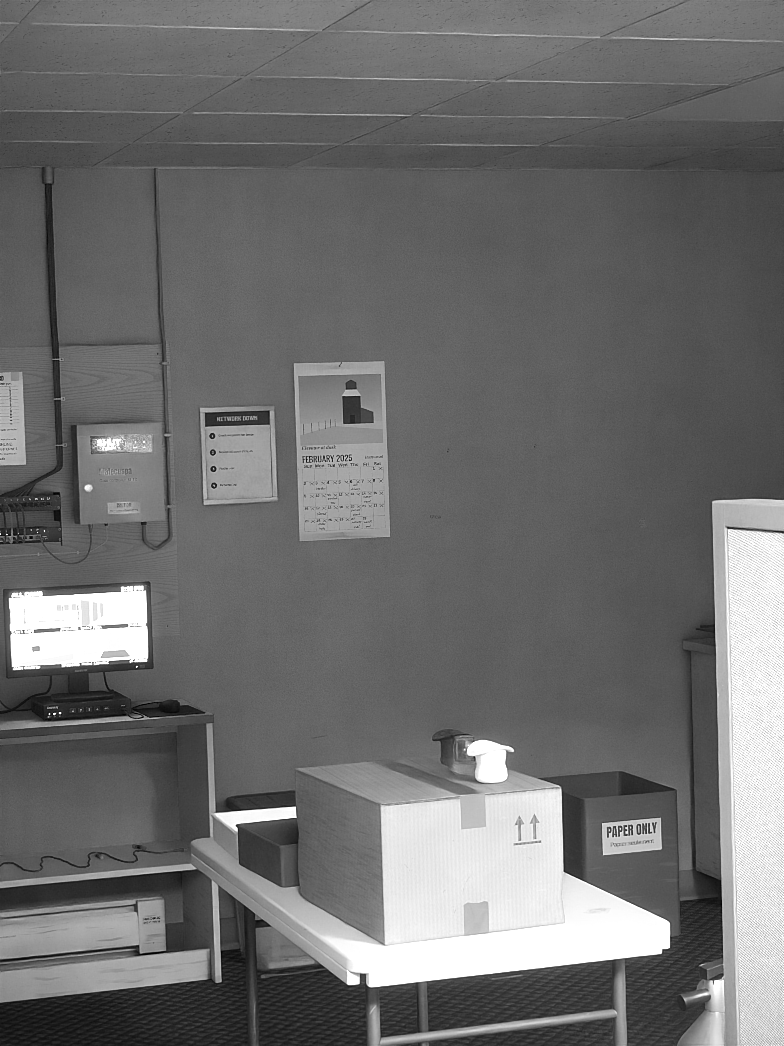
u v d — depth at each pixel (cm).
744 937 268.5
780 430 765.6
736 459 760.7
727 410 759.0
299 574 713.5
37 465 684.1
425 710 728.6
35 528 673.5
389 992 650.8
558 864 405.7
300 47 475.0
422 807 395.6
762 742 261.9
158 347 694.6
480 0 428.4
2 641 682.6
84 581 689.9
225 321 703.0
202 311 700.5
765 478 764.4
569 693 744.4
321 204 711.5
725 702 270.0
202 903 679.5
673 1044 588.9
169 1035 612.8
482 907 400.4
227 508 705.3
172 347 697.9
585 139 657.0
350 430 716.9
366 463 718.8
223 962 692.9
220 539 705.0
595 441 744.1
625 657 750.3
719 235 755.7
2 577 682.0
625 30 466.4
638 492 749.7
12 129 594.2
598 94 562.7
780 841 258.8
